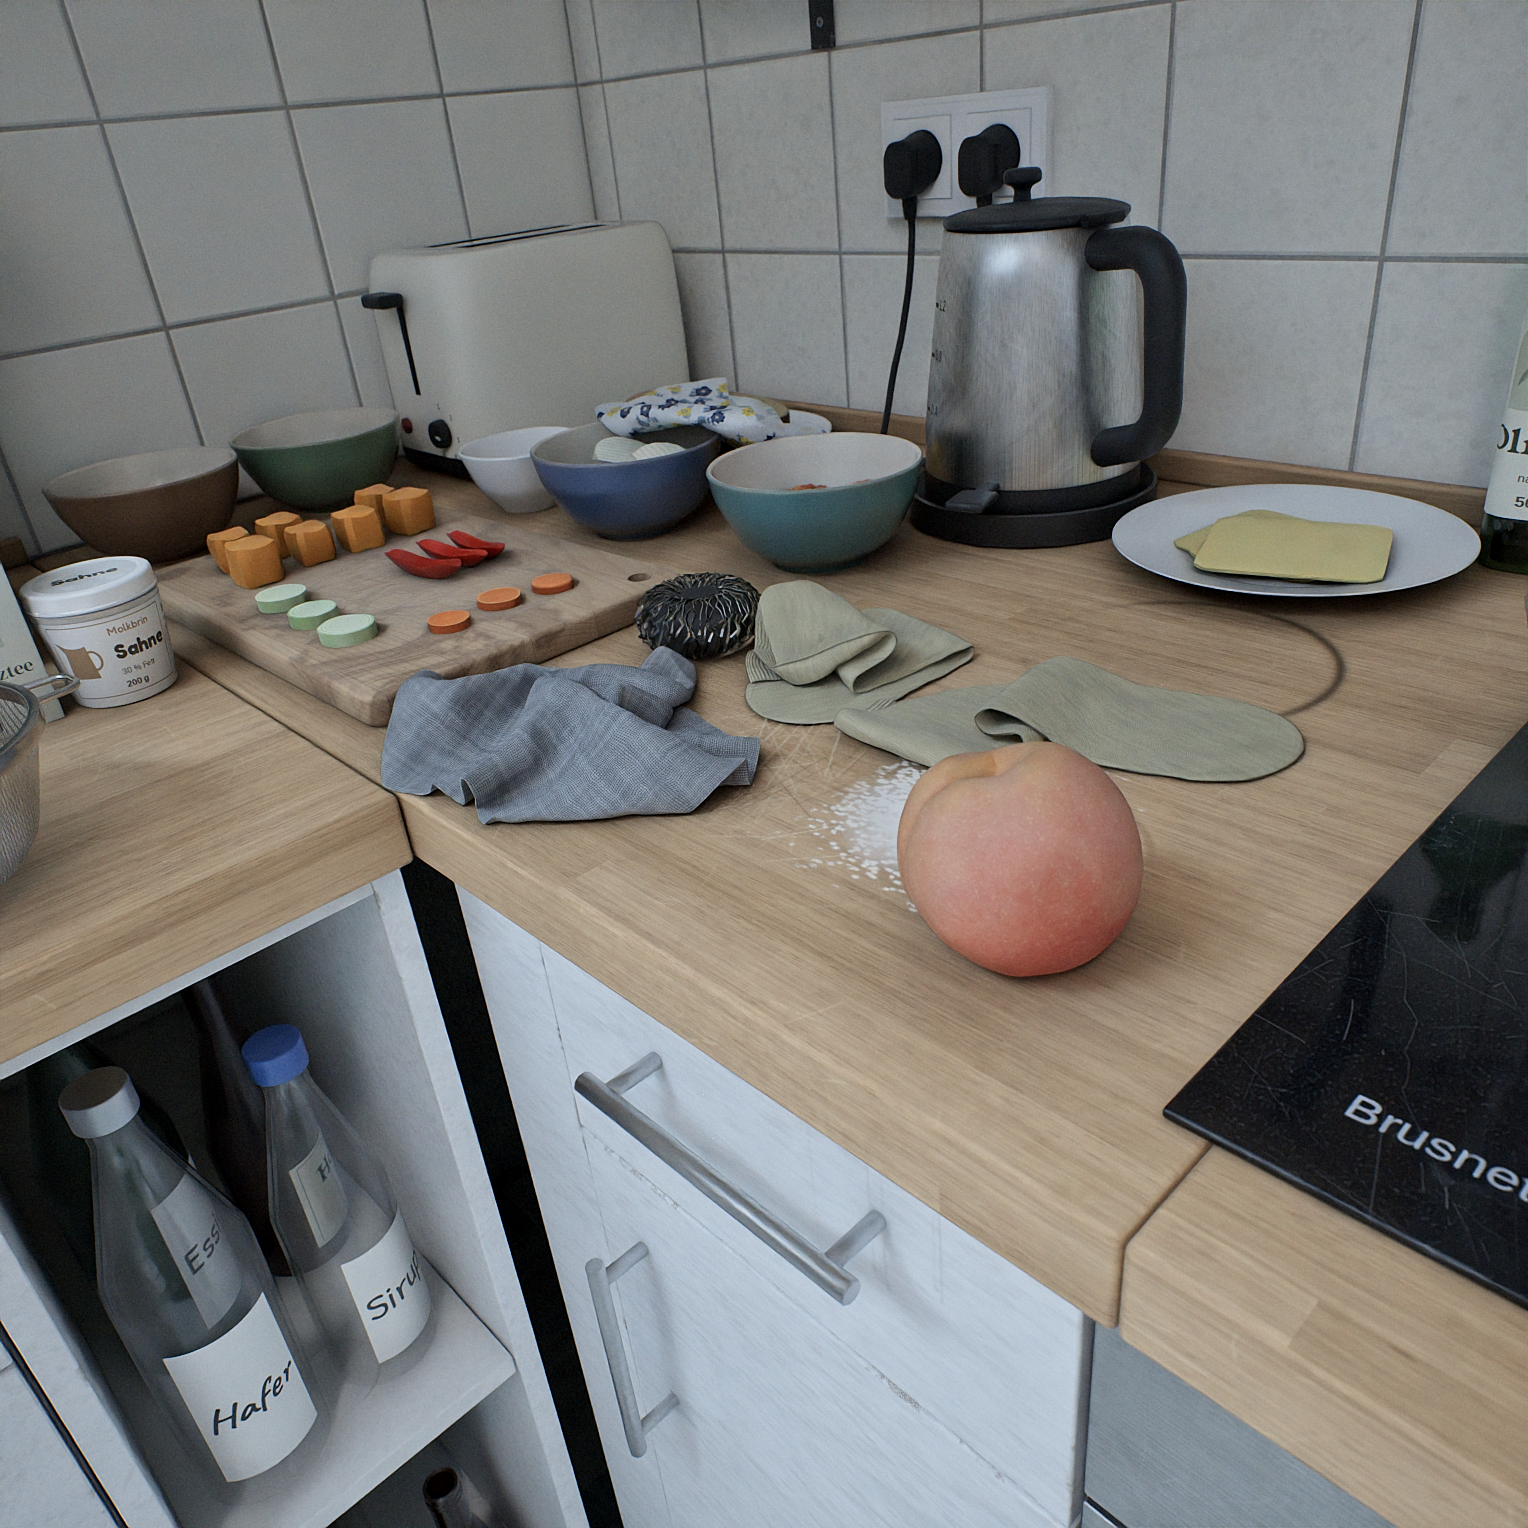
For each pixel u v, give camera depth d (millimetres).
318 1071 851
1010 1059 370
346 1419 735
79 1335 786
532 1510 925
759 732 579
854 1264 462
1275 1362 283
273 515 844
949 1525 493
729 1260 549
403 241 1096
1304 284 762
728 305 1143
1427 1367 272
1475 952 387
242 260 1006
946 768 392
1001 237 711
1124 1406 369
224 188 981
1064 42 811
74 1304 829
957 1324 423
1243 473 828
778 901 454
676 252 1166
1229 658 604
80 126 901
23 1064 494
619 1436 809
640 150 1146
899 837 398
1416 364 734
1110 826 363
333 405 1096
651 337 1094
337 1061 794
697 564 805
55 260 915
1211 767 506
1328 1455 283
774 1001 404
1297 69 717
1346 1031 361
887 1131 367
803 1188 467
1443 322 715
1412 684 562
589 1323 755
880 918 439
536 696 576
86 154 909
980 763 393
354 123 1036
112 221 934
